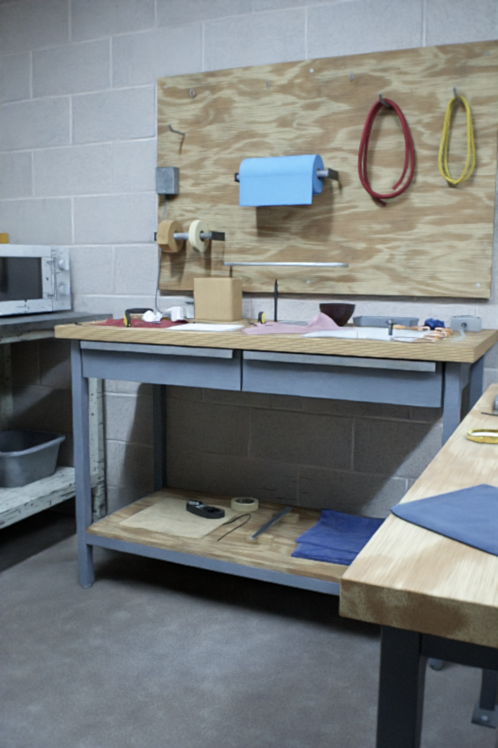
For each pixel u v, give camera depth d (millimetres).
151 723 1705
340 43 2396
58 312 2949
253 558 2159
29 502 2574
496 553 677
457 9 2225
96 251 2923
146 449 2946
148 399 2909
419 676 649
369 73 2340
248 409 2724
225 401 2761
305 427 2635
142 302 2861
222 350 2060
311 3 2419
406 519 772
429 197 2313
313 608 2305
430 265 2340
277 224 2546
